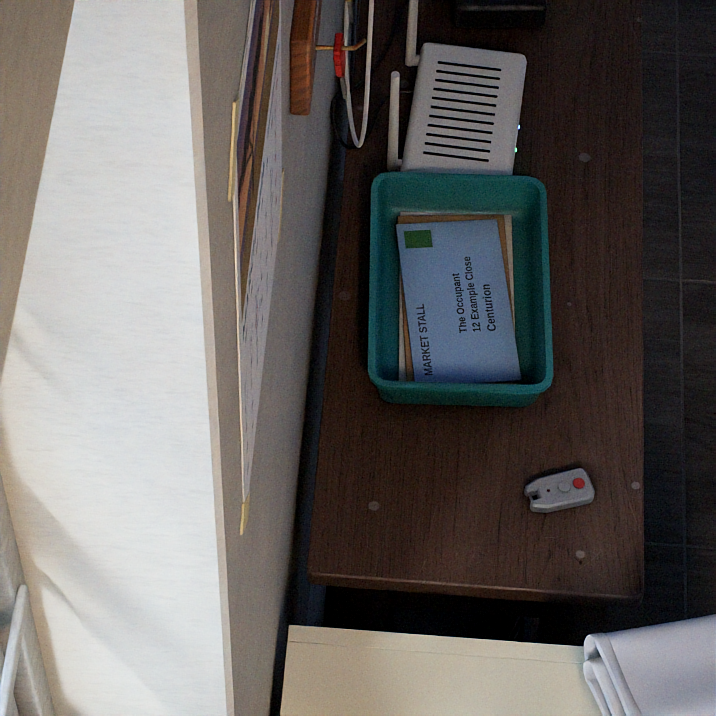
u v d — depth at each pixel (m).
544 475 1.959
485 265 2.072
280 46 1.263
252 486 1.329
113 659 1.250
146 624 1.209
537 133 2.181
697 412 2.951
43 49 0.469
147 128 0.839
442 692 1.772
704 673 1.729
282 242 1.463
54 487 1.084
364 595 1.976
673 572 2.814
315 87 1.786
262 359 1.311
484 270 2.068
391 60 2.229
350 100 2.109
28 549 1.142
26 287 0.936
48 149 0.854
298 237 1.684
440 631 2.530
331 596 2.779
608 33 2.258
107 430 1.034
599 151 2.170
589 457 1.971
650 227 3.124
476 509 1.938
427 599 2.009
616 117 2.196
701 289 3.066
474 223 2.099
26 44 0.448
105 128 0.841
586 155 2.167
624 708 1.685
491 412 1.995
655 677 1.716
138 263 0.916
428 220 2.103
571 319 2.056
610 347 2.039
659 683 1.712
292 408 1.798
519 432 1.984
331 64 2.092
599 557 1.915
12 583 1.129
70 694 1.296
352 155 2.158
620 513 1.940
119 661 1.252
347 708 1.762
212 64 0.863
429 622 2.536
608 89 2.216
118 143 0.848
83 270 0.923
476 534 1.924
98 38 0.797
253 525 1.370
